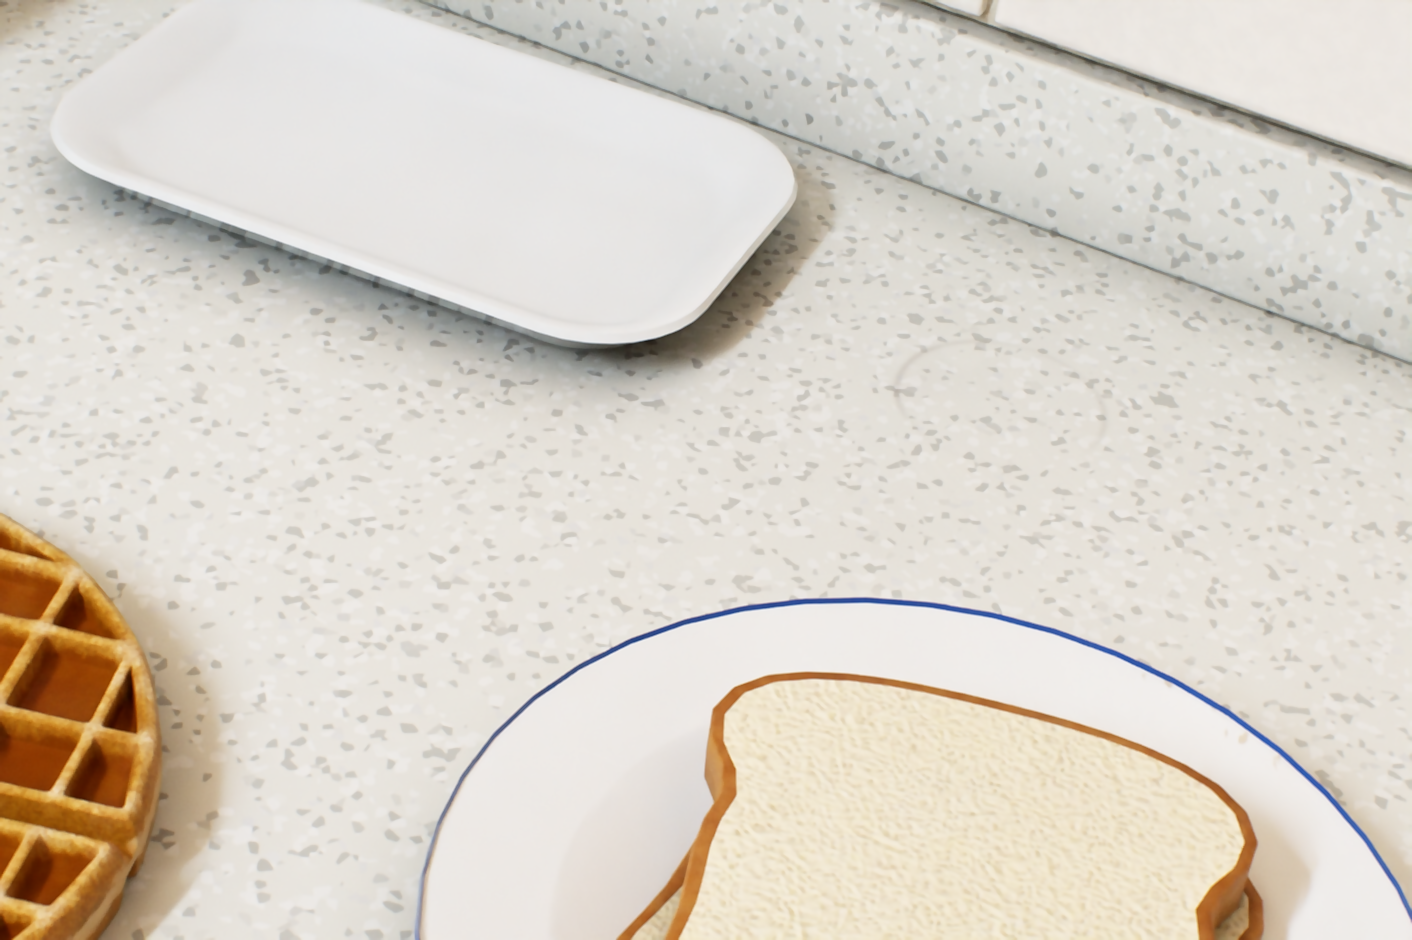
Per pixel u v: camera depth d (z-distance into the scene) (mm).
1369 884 563
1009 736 559
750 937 507
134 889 547
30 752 557
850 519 667
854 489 676
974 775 549
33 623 579
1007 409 710
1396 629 657
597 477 669
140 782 547
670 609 633
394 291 721
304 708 593
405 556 637
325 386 685
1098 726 595
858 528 664
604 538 650
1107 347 738
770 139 804
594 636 623
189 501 644
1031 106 762
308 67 793
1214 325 753
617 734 576
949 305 746
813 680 566
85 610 592
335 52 801
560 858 547
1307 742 622
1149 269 771
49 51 797
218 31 796
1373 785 613
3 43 797
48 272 710
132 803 542
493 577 635
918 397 710
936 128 780
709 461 679
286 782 575
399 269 701
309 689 598
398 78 794
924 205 785
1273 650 646
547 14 823
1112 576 661
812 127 799
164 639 606
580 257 732
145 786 547
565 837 552
